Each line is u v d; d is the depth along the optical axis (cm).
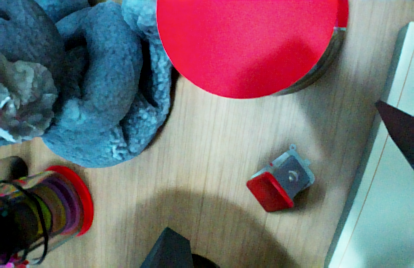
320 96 26.1
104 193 35.7
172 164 31.9
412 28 19.6
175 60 16.8
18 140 15.5
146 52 28.0
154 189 33.2
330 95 25.8
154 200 33.4
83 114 22.7
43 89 18.4
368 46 24.1
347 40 24.6
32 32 19.0
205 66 16.3
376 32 23.7
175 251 10.6
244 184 29.7
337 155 26.4
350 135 25.7
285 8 14.5
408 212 21.7
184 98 30.3
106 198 35.7
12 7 18.8
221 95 16.3
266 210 28.2
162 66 27.8
